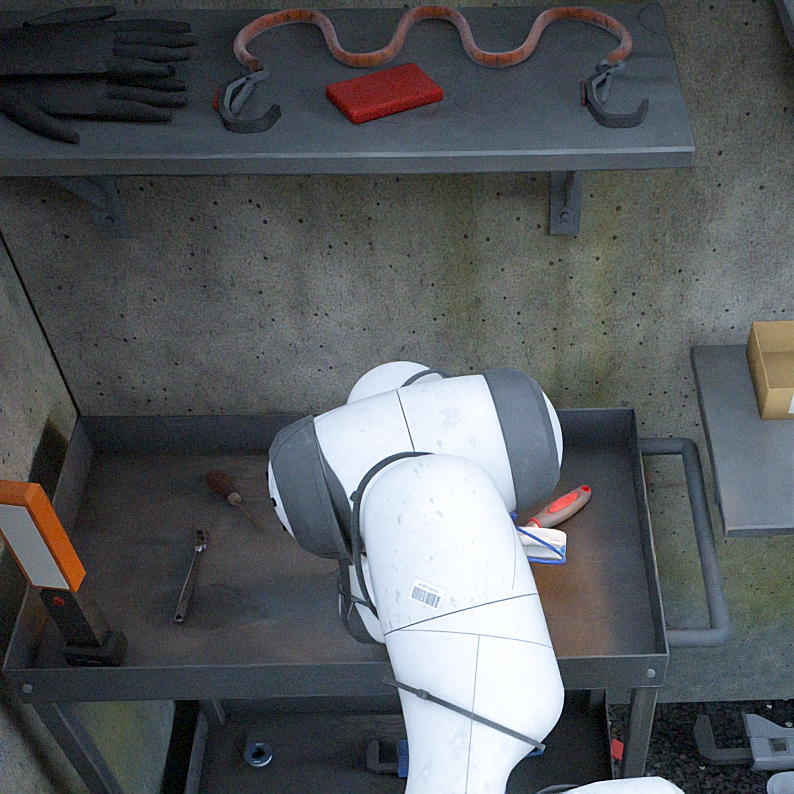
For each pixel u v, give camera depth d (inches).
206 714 79.04
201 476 58.85
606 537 56.14
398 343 59.61
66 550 45.66
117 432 58.85
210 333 58.85
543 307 58.02
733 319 59.03
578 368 61.28
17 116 40.01
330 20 45.44
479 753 26.33
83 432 58.45
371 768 77.12
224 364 60.48
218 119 40.85
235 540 56.08
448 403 28.97
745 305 58.35
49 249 54.76
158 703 75.50
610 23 44.38
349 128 40.50
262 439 59.43
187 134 40.22
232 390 61.92
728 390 57.91
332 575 54.66
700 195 53.28
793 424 56.29
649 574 53.33
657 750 86.59
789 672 86.03
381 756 78.81
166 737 77.00
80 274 55.89
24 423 56.13
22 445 55.78
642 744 54.99
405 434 28.71
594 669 49.25
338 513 28.80
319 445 28.83
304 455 28.79
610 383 62.20
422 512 25.98
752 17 46.95
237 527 56.63
